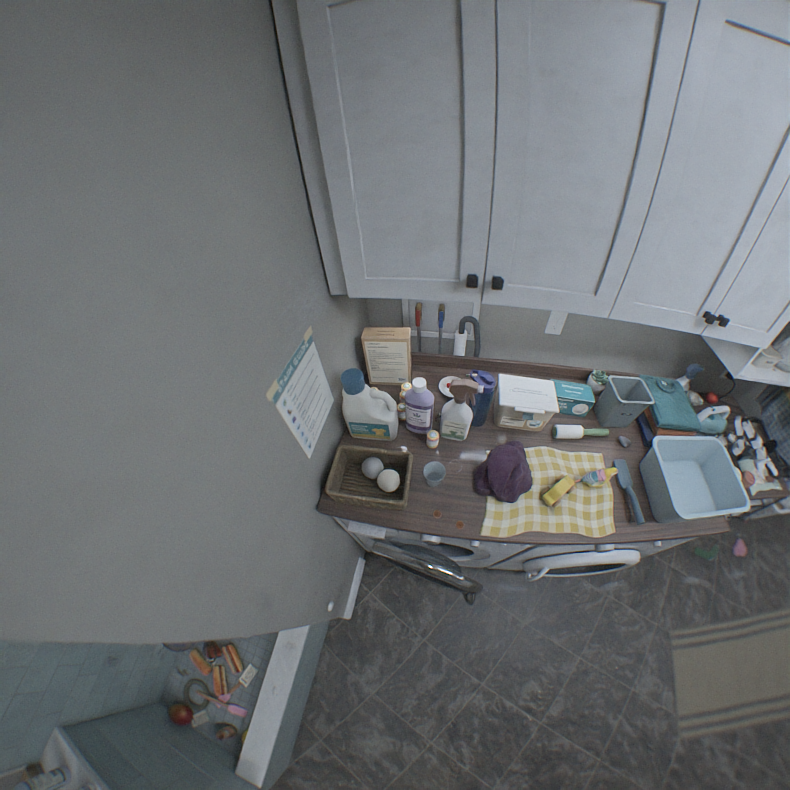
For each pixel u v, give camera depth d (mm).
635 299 507
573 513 657
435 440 848
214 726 585
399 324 1153
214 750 487
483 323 1052
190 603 296
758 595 645
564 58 240
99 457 200
